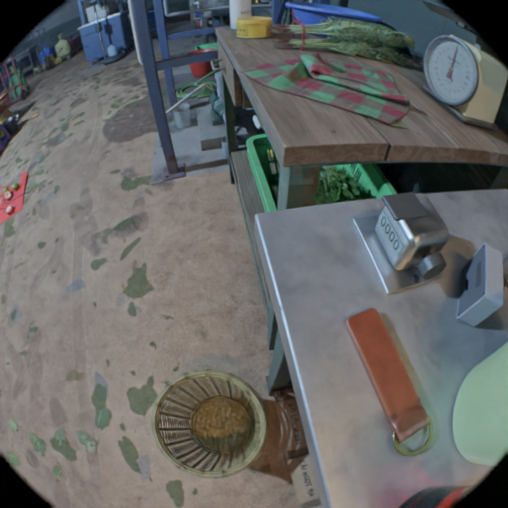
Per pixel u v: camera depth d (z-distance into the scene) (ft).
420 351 0.558
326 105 1.167
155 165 4.931
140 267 3.717
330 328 0.603
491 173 1.603
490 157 1.117
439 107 1.309
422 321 0.598
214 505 2.092
